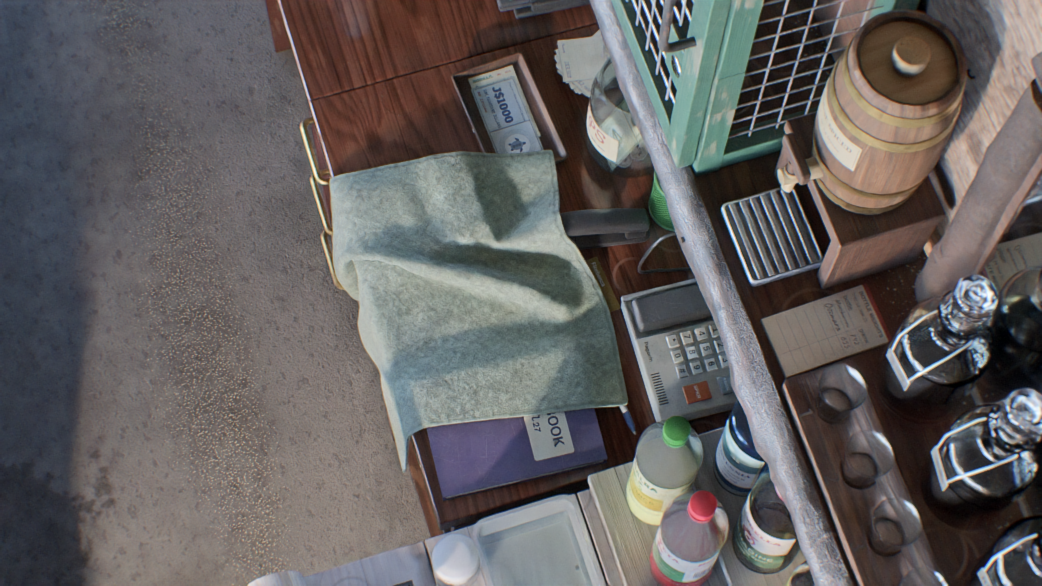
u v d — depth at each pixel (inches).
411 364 96.09
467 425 94.36
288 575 88.21
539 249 98.22
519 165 100.47
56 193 139.13
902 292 73.47
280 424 132.13
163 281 136.42
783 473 70.06
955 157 69.37
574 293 97.96
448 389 94.93
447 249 98.11
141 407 132.34
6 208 138.50
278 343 134.67
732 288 72.95
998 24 63.11
